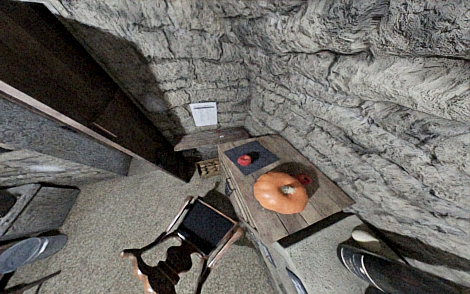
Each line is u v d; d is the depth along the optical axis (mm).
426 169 262
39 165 1014
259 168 590
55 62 396
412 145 265
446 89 167
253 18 388
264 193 390
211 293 986
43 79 346
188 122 1092
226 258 1145
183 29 536
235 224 1022
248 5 331
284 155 669
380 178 388
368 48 207
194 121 1099
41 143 931
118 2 422
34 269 1030
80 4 404
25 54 323
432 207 297
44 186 1344
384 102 260
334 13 187
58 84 382
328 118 417
